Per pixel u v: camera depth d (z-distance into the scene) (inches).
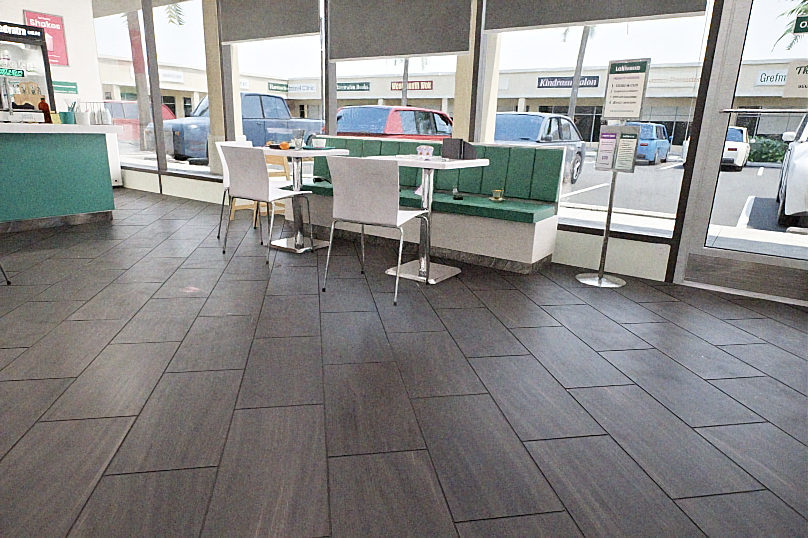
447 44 155.97
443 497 53.67
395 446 61.85
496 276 134.96
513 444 63.00
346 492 53.86
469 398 73.41
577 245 146.47
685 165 126.79
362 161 105.85
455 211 142.47
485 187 153.46
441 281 128.99
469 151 126.02
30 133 166.29
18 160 164.94
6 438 61.06
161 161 261.68
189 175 247.91
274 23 195.00
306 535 48.07
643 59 116.46
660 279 135.63
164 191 263.71
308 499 52.68
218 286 119.52
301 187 156.18
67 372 77.21
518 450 61.85
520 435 64.90
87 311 101.60
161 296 111.55
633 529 50.09
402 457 59.84
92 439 61.37
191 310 103.91
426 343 91.65
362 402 71.44
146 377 76.45
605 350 91.14
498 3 144.53
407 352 87.75
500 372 81.59
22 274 123.79
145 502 51.57
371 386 75.90
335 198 114.02
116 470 56.11
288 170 195.29
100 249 149.48
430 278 127.38
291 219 184.38
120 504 51.20
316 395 72.89
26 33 233.56
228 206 232.15
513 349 90.31
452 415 68.92
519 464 59.26
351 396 72.92
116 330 92.98
